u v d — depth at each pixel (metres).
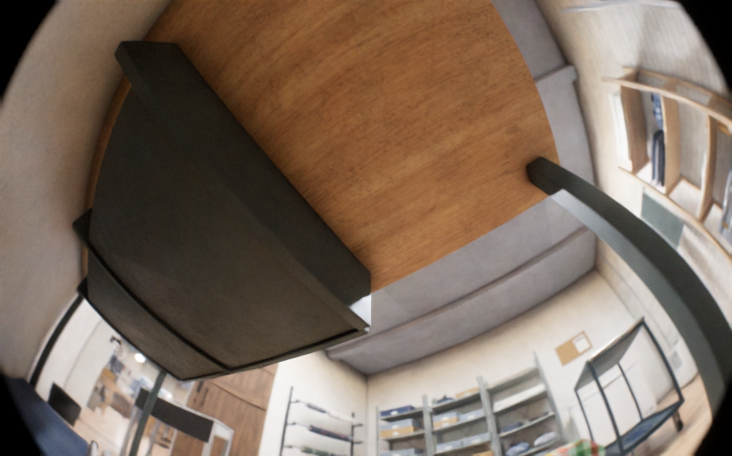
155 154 0.215
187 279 0.330
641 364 1.465
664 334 1.176
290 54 0.260
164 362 0.581
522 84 0.269
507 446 2.156
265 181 0.306
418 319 3.571
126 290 0.358
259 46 0.248
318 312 0.357
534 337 3.193
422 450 2.764
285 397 2.826
